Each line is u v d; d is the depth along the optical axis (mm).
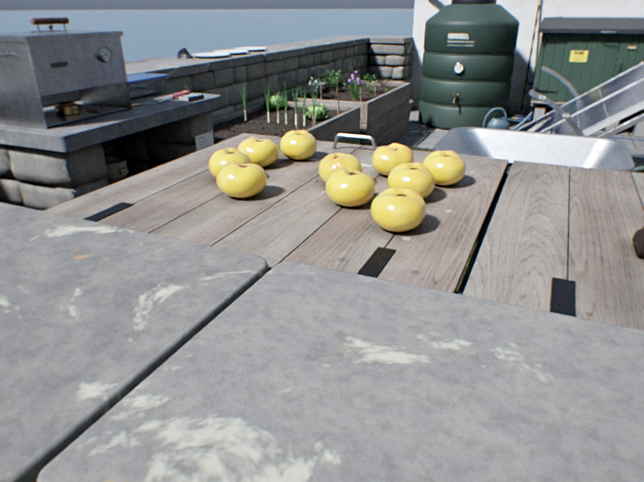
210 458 404
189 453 408
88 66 1995
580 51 4953
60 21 1983
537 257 790
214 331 562
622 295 685
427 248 821
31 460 403
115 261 718
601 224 908
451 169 1058
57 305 613
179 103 2380
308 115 3562
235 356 522
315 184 1120
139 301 620
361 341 544
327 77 4755
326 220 931
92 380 489
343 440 420
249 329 565
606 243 835
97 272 689
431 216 946
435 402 460
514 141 2689
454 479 385
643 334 553
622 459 401
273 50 4246
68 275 681
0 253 744
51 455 416
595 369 501
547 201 1016
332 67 5238
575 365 506
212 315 601
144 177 1171
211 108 2535
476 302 615
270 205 1002
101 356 522
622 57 4837
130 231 815
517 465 396
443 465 397
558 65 5074
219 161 1093
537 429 430
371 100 4146
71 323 577
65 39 1877
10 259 726
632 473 389
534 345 536
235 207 993
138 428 433
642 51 4757
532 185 1107
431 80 5332
